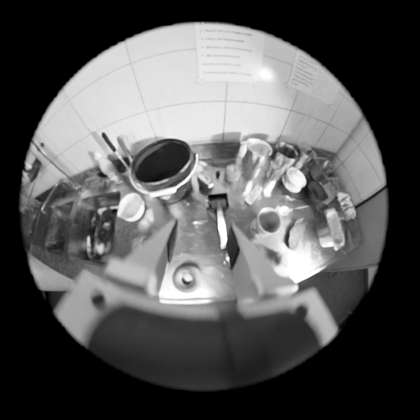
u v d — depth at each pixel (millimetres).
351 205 363
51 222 515
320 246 390
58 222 594
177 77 251
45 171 376
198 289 369
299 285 1003
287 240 420
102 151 455
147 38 99
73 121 251
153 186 340
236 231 102
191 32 107
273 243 420
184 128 447
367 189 307
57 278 629
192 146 525
